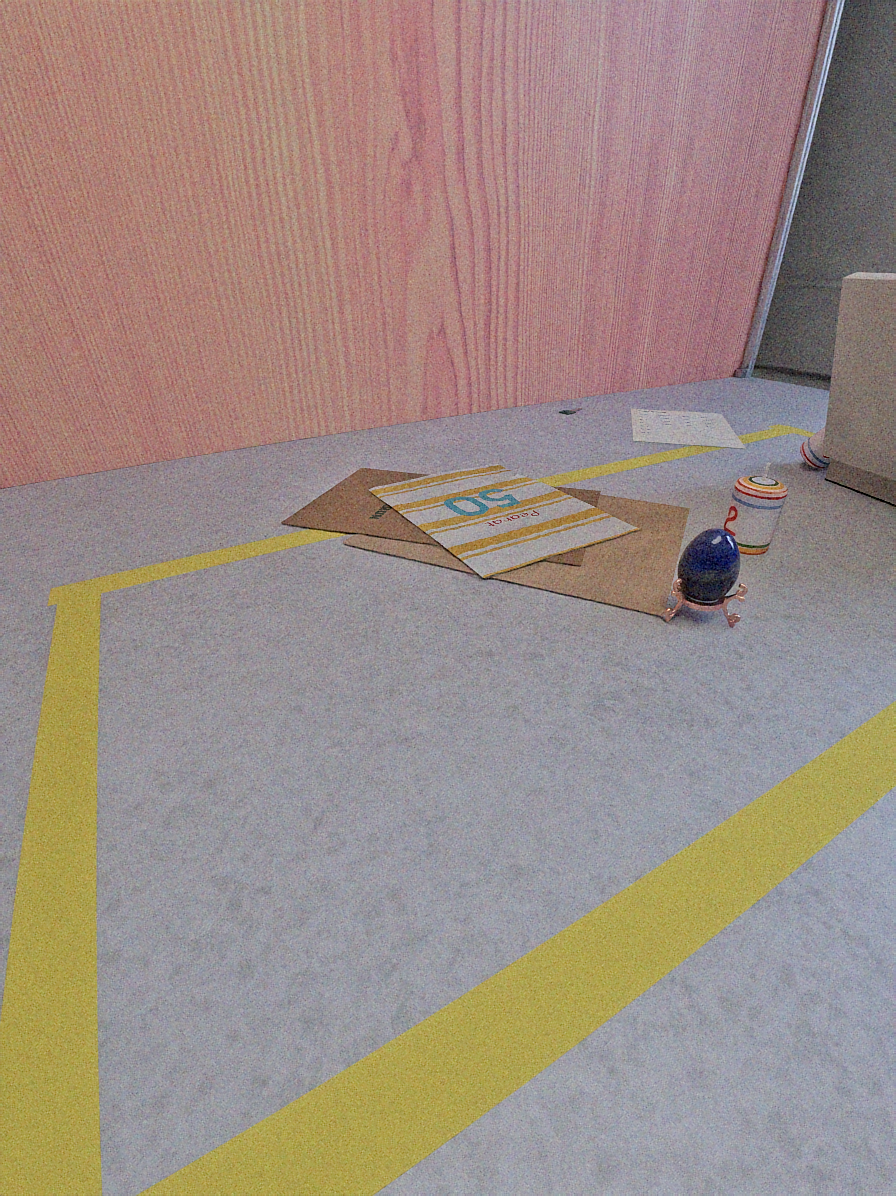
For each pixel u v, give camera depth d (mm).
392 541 467
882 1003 168
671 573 412
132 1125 145
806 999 170
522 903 200
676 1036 163
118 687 309
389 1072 156
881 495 537
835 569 417
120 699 300
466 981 178
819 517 505
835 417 537
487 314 812
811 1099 148
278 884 208
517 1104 150
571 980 177
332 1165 139
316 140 602
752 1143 140
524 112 697
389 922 195
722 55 793
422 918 196
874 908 194
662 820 230
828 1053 157
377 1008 171
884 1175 133
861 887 201
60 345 577
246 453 707
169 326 620
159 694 303
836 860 211
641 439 736
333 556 447
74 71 480
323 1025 167
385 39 586
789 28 826
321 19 551
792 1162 137
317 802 240
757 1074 154
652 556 437
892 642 335
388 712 289
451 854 218
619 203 831
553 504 529
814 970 177
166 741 272
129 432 651
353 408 779
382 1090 153
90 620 369
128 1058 159
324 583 409
